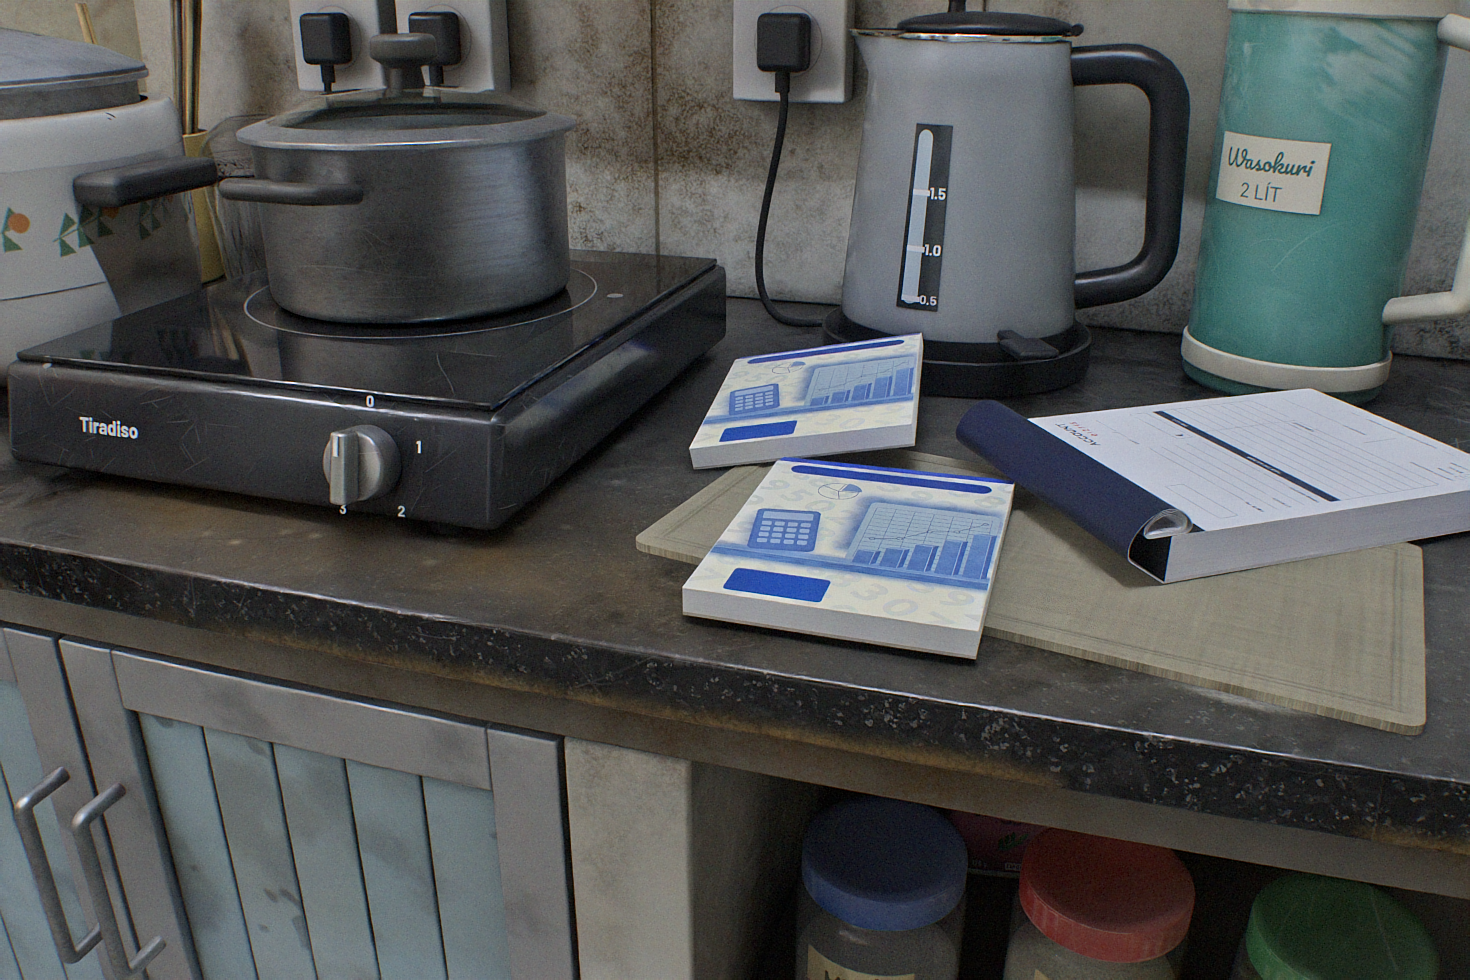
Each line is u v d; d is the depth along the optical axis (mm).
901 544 509
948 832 642
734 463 623
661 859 536
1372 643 456
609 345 633
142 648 589
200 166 723
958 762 435
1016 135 701
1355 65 641
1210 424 623
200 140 983
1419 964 549
